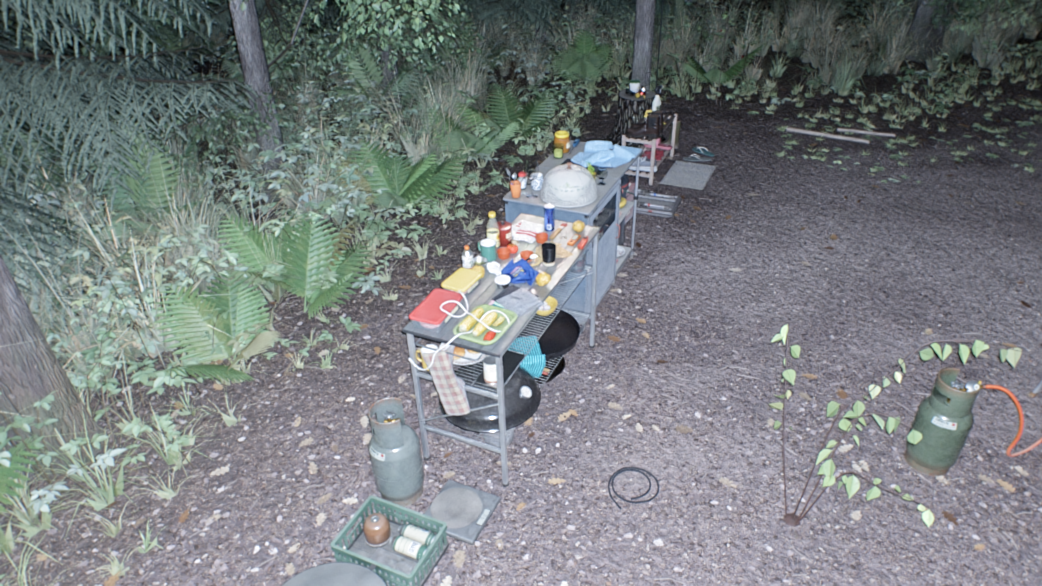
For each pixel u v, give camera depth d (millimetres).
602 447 3599
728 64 9024
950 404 3183
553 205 3805
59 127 4629
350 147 5886
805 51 9357
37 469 3464
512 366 3262
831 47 9272
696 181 6312
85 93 5134
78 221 5054
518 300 3261
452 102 7116
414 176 5815
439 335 3075
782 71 8891
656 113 6101
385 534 3106
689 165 6618
